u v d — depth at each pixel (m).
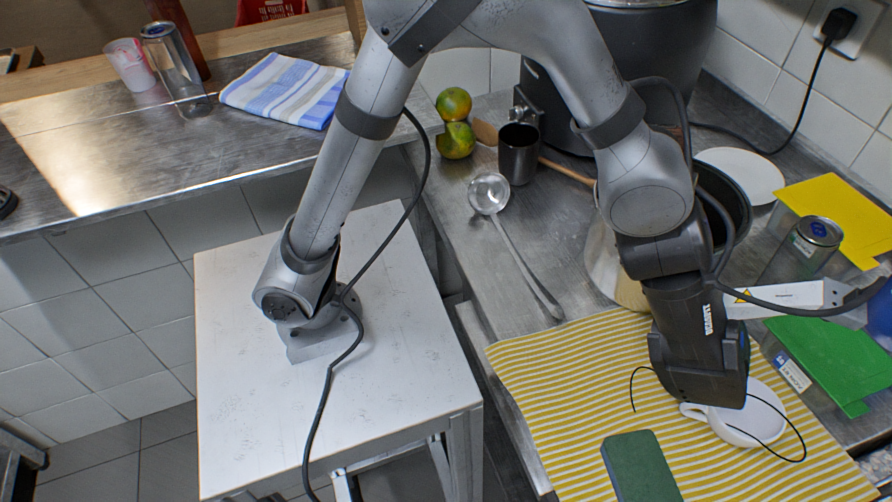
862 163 0.878
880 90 0.818
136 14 3.604
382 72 0.366
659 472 0.611
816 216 0.697
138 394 1.570
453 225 0.934
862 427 0.666
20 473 1.558
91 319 1.301
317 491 1.482
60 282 1.192
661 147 0.385
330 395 0.586
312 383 0.596
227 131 0.915
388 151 1.247
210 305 0.676
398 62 0.364
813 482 0.626
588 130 0.366
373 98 0.374
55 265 1.156
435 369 0.600
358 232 0.749
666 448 0.660
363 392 0.586
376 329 0.640
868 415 0.676
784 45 0.952
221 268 0.717
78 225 0.799
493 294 0.830
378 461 1.395
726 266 0.844
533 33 0.314
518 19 0.305
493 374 0.791
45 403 1.459
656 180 0.374
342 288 0.663
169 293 1.329
